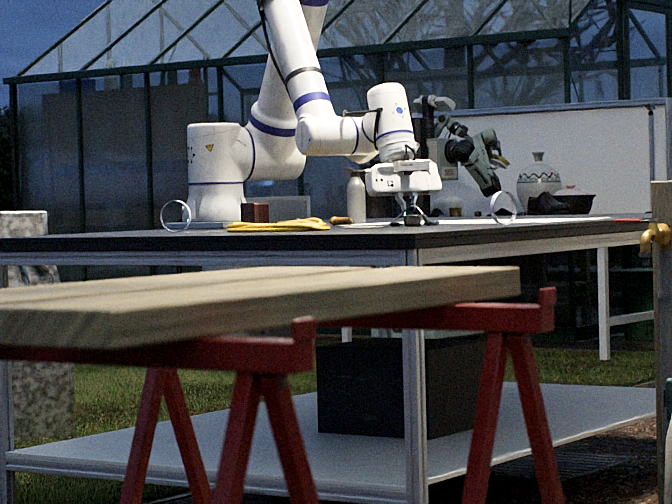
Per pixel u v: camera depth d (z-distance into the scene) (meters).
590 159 9.264
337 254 3.797
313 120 4.437
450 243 3.795
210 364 2.040
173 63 11.157
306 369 1.985
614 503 4.667
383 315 2.594
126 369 8.508
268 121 4.957
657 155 9.033
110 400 7.301
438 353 4.438
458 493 4.889
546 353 8.941
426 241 3.711
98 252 4.195
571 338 9.621
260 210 4.575
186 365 2.062
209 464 4.102
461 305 2.515
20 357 2.226
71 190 12.027
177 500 4.935
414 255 3.689
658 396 4.270
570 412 4.863
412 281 2.442
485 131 8.740
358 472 3.923
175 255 4.058
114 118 11.727
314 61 4.542
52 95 12.060
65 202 12.065
